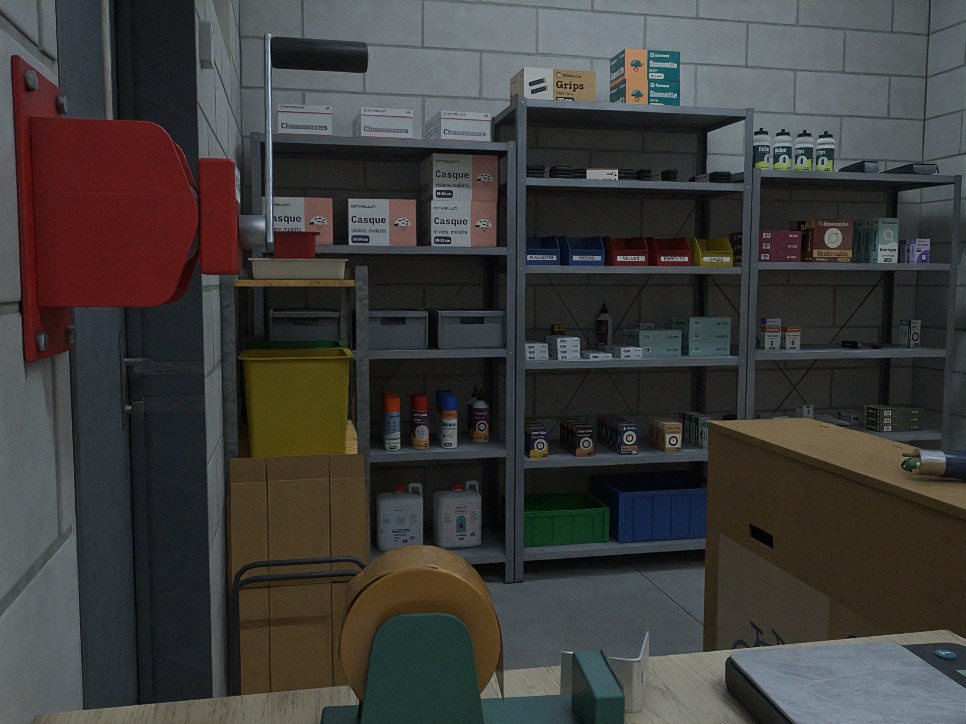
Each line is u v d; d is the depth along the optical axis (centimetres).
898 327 438.1
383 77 374.0
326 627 235.9
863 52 420.5
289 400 255.2
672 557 393.5
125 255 67.5
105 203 66.8
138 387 190.2
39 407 69.0
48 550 71.6
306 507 236.6
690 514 378.6
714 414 420.8
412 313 342.9
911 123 429.3
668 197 404.8
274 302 372.8
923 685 65.0
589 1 390.1
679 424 372.9
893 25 422.5
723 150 409.8
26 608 64.9
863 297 432.2
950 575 154.1
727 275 415.8
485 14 380.8
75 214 66.5
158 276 68.1
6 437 61.0
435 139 352.0
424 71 377.5
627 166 400.5
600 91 394.7
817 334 428.6
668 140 403.6
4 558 60.1
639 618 322.3
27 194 64.4
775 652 70.7
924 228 431.9
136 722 64.6
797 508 200.8
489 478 399.6
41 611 68.6
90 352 155.7
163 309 191.0
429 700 54.1
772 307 422.2
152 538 194.8
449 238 348.5
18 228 64.2
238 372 317.0
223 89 271.6
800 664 68.5
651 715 65.9
